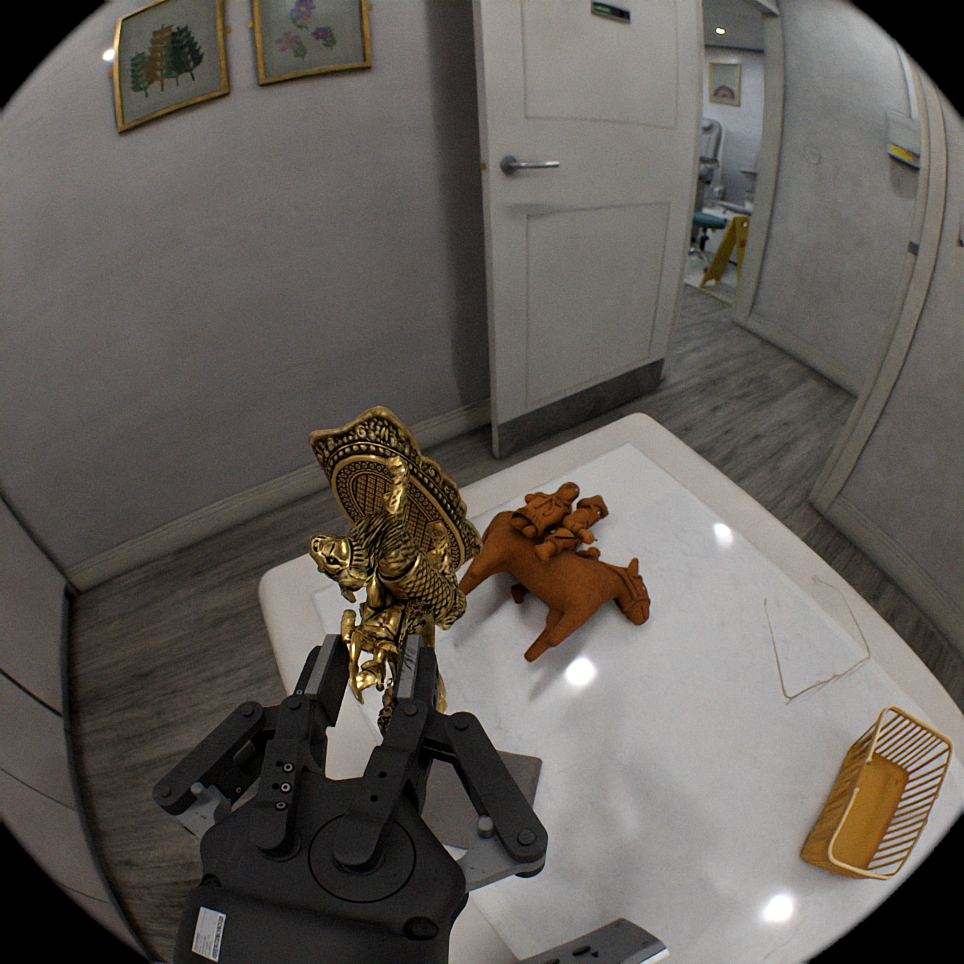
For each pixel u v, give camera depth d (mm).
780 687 383
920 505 1031
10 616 792
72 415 1011
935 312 801
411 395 1649
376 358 1487
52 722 767
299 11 695
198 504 1432
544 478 636
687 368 2188
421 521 266
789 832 266
